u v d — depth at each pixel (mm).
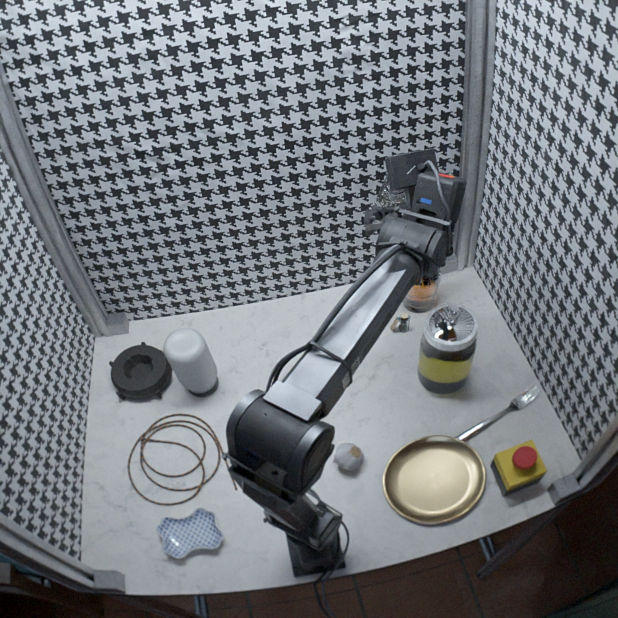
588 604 593
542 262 788
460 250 1072
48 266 887
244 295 1083
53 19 743
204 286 1052
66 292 943
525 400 789
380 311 511
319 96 884
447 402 824
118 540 626
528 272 842
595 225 625
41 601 1013
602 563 970
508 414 775
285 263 1055
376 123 928
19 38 745
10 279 722
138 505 690
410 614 995
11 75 771
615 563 951
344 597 1081
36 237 864
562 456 673
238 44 817
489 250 1007
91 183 892
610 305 595
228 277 1050
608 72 554
